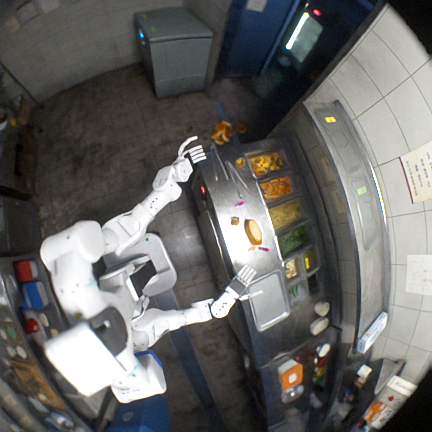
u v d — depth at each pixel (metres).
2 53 0.827
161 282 1.346
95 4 0.912
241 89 2.049
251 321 0.865
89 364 0.193
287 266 0.934
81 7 0.875
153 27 1.118
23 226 1.379
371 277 0.433
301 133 0.882
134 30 1.505
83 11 0.945
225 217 0.946
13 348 0.761
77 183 1.838
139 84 2.039
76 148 1.899
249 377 1.354
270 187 1.016
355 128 0.491
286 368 0.736
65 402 0.724
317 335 0.838
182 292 1.696
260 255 0.919
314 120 0.519
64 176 1.850
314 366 0.787
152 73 1.596
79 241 0.347
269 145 1.012
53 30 1.006
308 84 2.149
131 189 1.832
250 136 1.938
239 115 1.979
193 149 0.831
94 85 2.048
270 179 1.024
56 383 1.072
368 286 0.427
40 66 1.416
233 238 0.931
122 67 2.100
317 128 0.519
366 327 0.396
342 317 0.750
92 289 0.336
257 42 1.327
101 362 0.203
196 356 1.586
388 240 0.420
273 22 0.989
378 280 0.429
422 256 0.204
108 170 1.860
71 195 1.819
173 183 0.658
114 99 2.001
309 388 0.743
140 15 1.178
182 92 1.946
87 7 0.911
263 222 0.944
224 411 1.418
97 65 1.892
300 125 0.861
